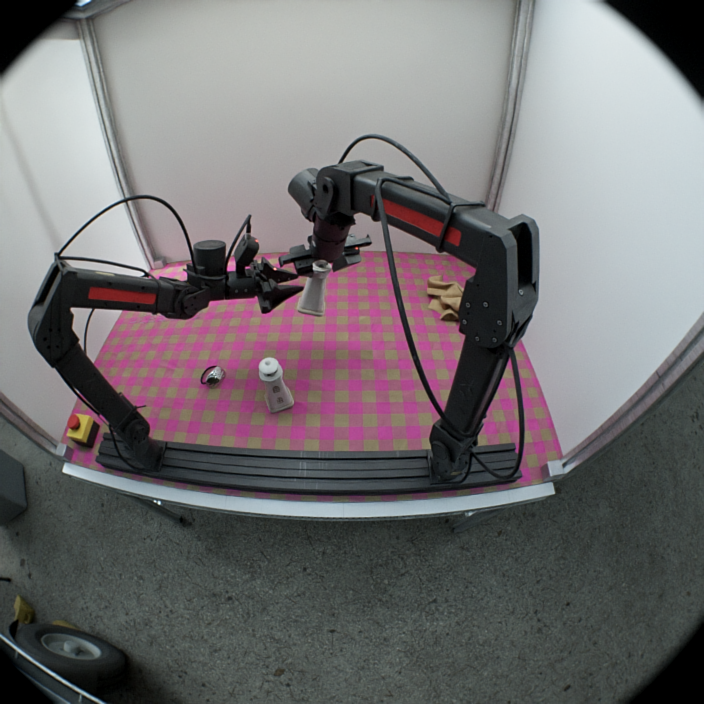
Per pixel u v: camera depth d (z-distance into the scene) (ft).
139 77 1.680
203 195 2.943
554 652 2.368
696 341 0.737
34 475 3.975
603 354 1.560
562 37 1.000
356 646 2.890
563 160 1.629
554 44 1.113
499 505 1.828
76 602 2.673
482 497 1.837
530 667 2.306
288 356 2.594
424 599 3.294
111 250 2.704
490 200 2.841
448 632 2.931
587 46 0.852
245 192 2.969
